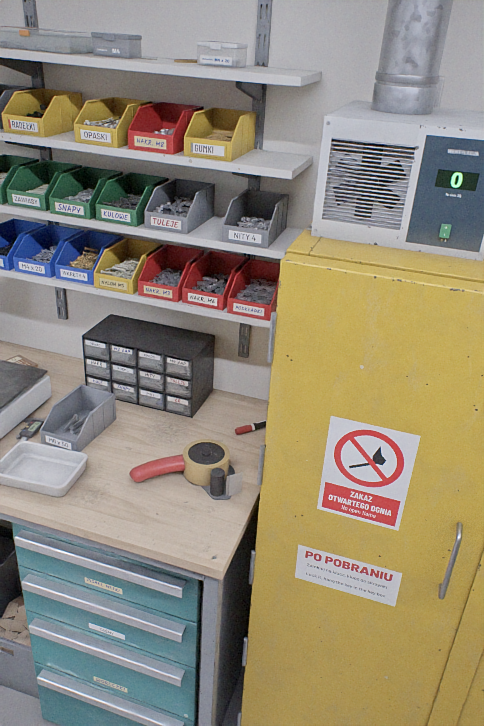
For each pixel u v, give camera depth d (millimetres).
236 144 1219
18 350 1810
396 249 1008
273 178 1373
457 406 964
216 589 1171
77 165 1493
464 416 968
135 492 1300
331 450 1078
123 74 1377
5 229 1595
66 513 1236
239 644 1733
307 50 1236
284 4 1213
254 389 1647
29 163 1487
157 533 1201
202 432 1501
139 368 1534
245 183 1399
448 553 1098
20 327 1815
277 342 1016
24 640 1844
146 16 1306
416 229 989
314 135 1304
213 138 1282
